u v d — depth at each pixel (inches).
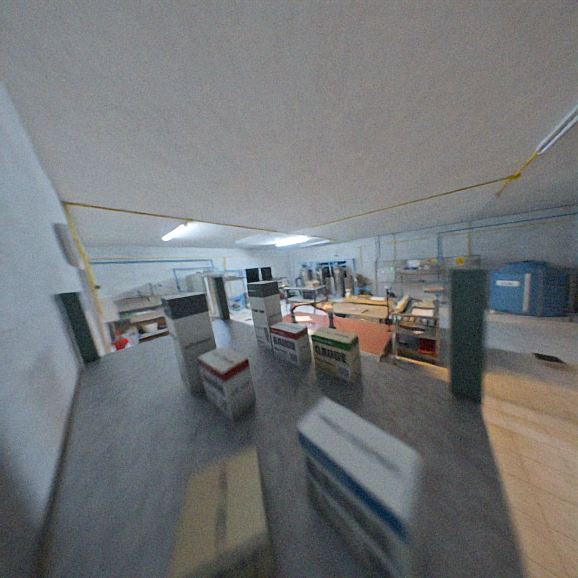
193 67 23.56
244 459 6.25
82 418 10.74
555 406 58.43
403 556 3.75
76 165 41.44
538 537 32.48
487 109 34.56
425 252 188.57
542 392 64.40
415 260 183.30
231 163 45.47
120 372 15.67
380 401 10.24
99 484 7.19
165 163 43.33
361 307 116.55
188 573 3.97
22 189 17.43
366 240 225.78
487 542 5.01
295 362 14.52
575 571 28.83
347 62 24.43
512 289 128.94
